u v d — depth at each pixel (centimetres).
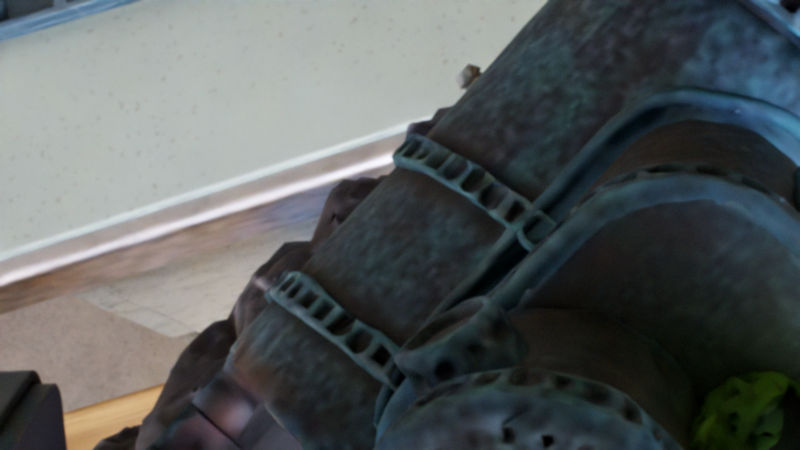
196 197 42.8
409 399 13.2
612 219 12.1
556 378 10.7
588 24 15.3
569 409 10.4
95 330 126.6
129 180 43.2
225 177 42.4
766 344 12.1
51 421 13.0
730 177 11.9
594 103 14.7
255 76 43.0
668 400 11.7
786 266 11.8
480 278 14.2
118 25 44.7
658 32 14.7
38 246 43.7
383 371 14.1
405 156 16.0
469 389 10.7
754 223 11.8
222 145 42.7
